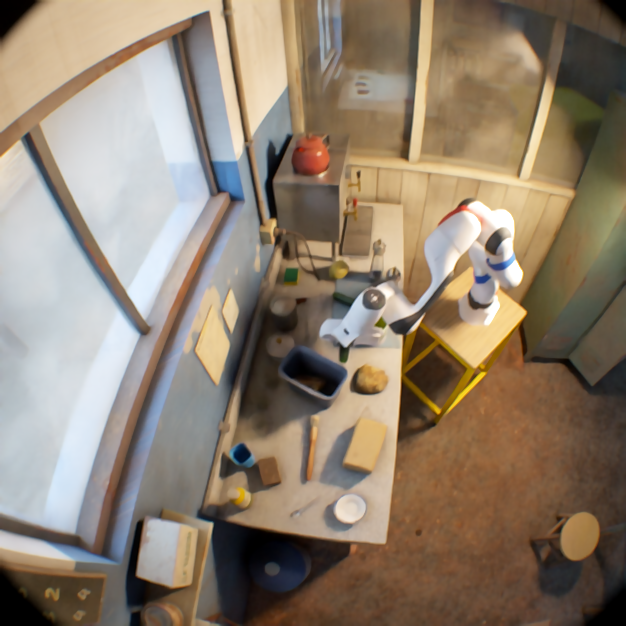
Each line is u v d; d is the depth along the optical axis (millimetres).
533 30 2813
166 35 609
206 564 980
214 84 847
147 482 679
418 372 2257
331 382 1288
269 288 1519
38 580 290
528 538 1542
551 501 1652
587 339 1880
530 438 1918
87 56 367
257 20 968
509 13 2739
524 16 2704
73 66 348
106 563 487
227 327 1142
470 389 2022
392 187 1850
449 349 1548
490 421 2019
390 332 1430
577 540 1247
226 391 1170
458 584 1446
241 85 927
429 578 1492
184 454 868
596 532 1242
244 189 1156
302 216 1455
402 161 1730
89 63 378
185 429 875
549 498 1667
